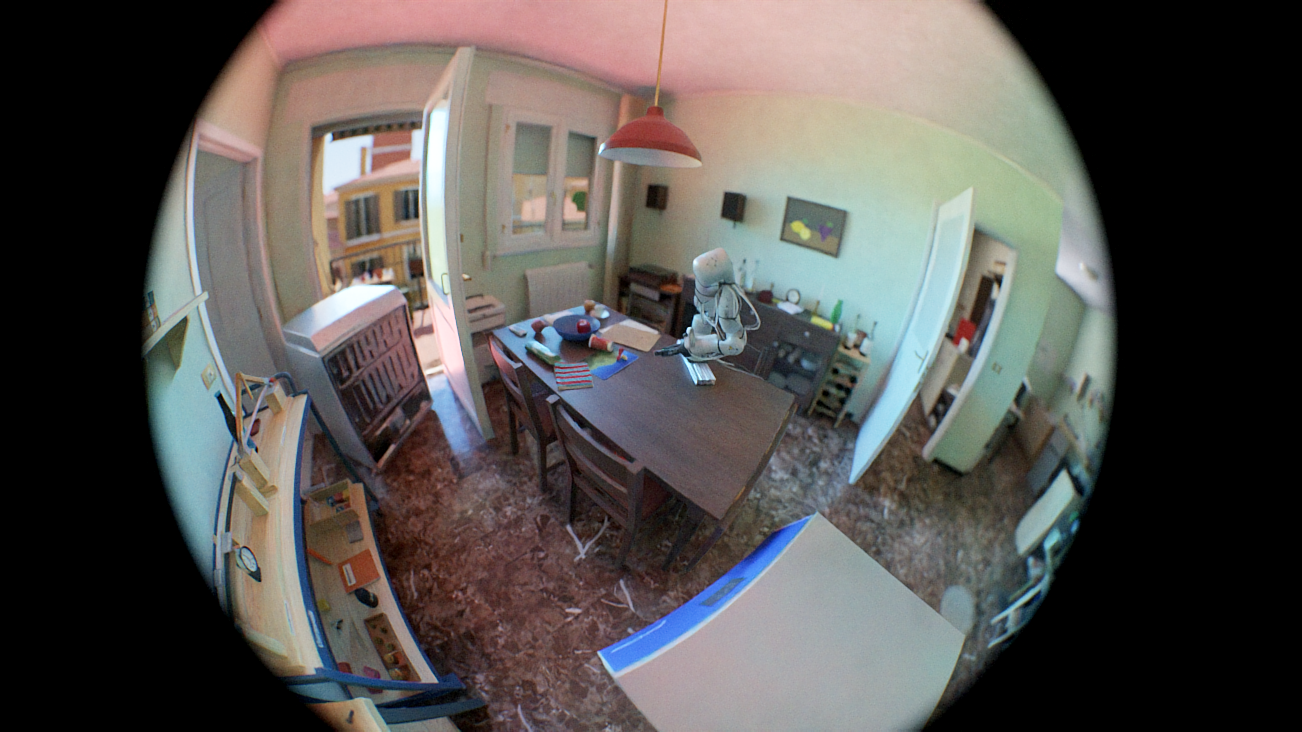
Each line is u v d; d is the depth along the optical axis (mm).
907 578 659
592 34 1200
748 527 1248
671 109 2431
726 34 1027
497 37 1070
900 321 1592
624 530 1236
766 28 836
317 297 1146
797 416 2131
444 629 569
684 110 2341
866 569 372
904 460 1532
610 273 2997
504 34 1052
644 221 3192
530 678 485
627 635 736
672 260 3089
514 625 699
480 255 2111
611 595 911
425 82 1081
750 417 1007
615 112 2382
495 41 1118
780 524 1243
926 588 519
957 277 745
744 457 825
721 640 307
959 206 704
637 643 369
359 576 454
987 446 998
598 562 1060
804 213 1948
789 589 388
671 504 1398
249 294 564
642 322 1800
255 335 655
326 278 1720
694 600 504
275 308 802
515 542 1082
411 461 1339
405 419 1476
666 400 1073
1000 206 584
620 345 1435
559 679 508
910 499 1173
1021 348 642
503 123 1714
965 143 642
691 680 233
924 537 848
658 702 193
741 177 2243
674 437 898
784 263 2237
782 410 1051
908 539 896
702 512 664
